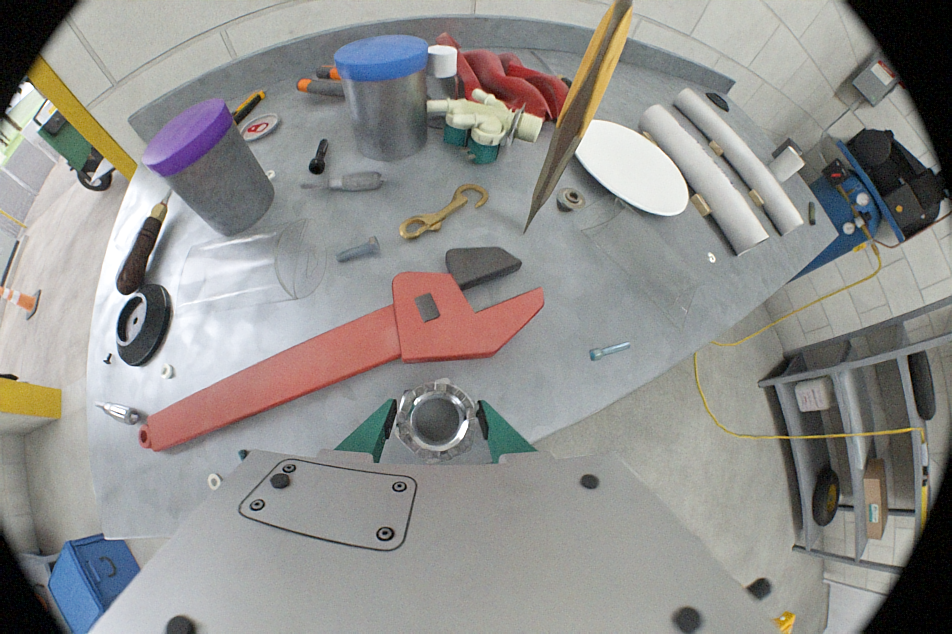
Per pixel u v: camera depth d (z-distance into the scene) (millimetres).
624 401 1090
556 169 151
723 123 305
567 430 1037
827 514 691
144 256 177
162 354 165
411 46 158
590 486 72
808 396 933
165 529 121
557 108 267
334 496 66
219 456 149
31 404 524
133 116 200
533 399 182
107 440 132
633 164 267
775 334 1305
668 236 243
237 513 51
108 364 153
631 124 313
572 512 64
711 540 882
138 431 134
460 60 259
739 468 1007
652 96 372
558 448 1013
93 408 137
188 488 136
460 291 184
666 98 383
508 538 56
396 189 229
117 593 393
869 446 545
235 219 190
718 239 255
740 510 930
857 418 591
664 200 247
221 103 128
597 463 85
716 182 237
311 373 163
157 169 113
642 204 234
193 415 145
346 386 175
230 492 57
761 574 784
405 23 289
